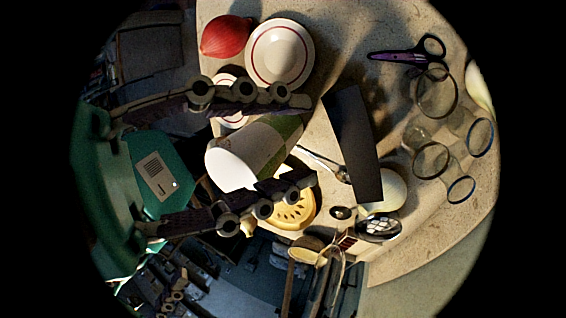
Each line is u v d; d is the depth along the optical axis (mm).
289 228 456
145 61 849
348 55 159
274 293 2059
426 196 216
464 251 102
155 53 904
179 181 509
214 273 2251
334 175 283
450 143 149
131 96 2275
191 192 572
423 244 217
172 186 480
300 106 95
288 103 89
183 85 1459
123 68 672
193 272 2181
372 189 128
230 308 1752
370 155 111
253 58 198
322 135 246
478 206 100
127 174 53
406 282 217
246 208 81
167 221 62
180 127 1978
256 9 156
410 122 170
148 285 1646
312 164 290
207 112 70
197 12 176
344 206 321
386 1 90
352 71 170
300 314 1189
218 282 2119
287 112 100
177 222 62
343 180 274
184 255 2261
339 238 384
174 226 58
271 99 81
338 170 273
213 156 138
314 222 405
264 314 1731
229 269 2362
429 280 152
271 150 156
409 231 282
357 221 263
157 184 424
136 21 493
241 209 82
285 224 467
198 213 74
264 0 143
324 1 123
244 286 2126
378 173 116
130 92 2206
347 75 176
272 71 208
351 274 755
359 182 130
